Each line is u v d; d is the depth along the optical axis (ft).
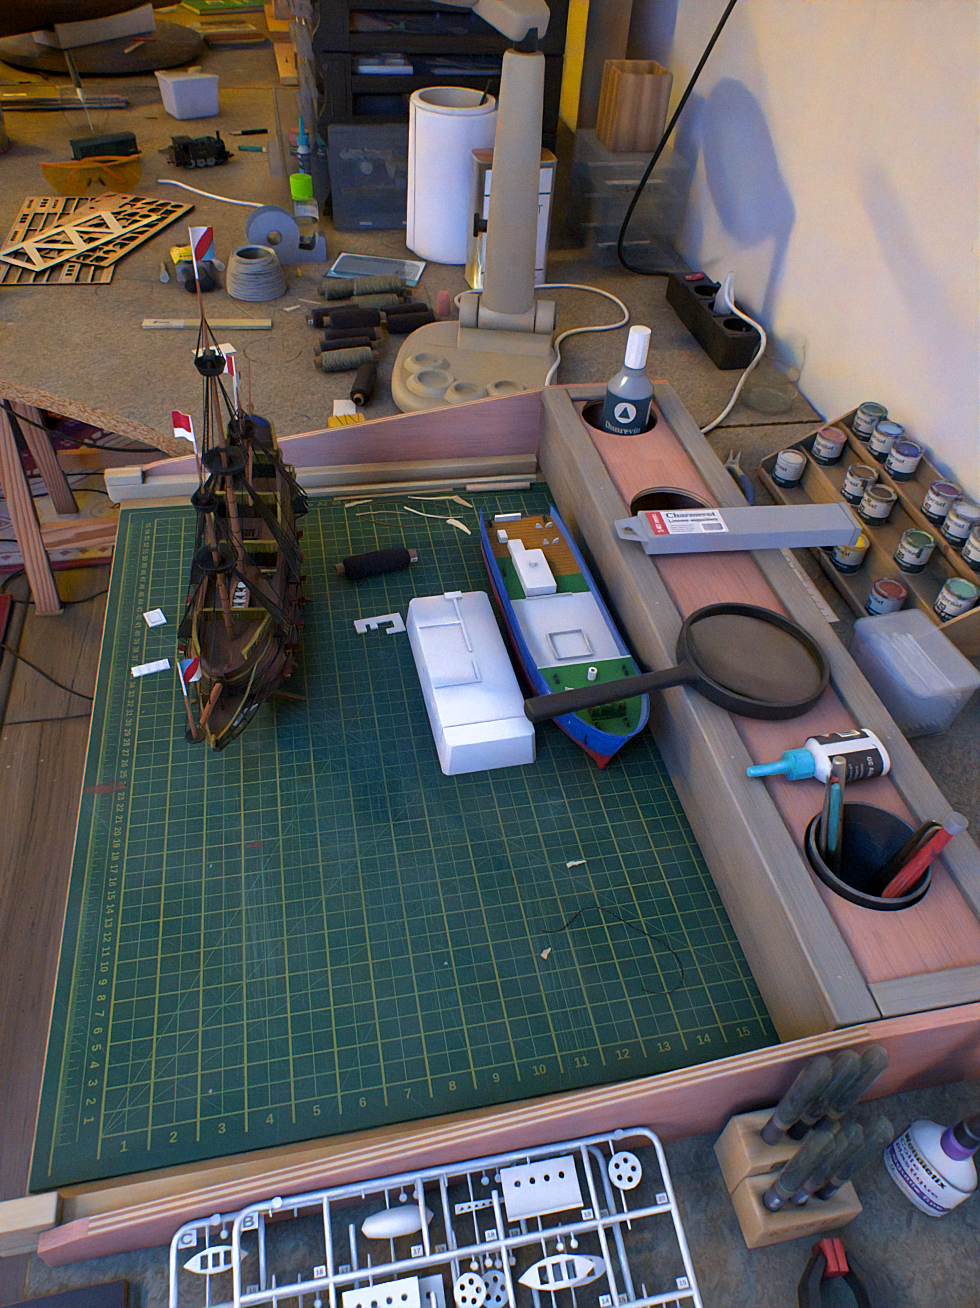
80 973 1.849
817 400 3.823
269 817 2.139
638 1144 1.706
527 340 3.755
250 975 1.867
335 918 1.968
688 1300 1.555
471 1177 1.645
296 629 2.328
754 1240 1.581
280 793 2.189
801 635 2.237
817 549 3.012
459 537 2.932
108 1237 1.486
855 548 2.890
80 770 5.399
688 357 3.998
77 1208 1.522
